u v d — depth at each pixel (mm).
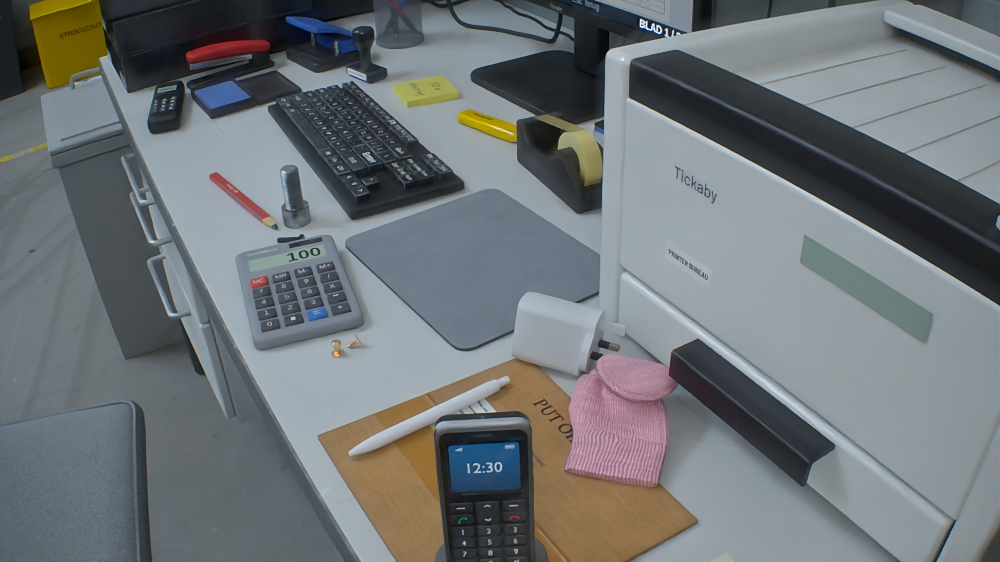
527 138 1003
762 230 543
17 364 1904
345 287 798
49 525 908
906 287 450
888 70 684
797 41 698
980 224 407
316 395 694
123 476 986
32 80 3764
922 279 438
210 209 966
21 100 3530
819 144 486
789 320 545
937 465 460
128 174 1380
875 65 693
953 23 719
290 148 1097
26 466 977
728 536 559
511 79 1243
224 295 818
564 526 569
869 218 463
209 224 937
